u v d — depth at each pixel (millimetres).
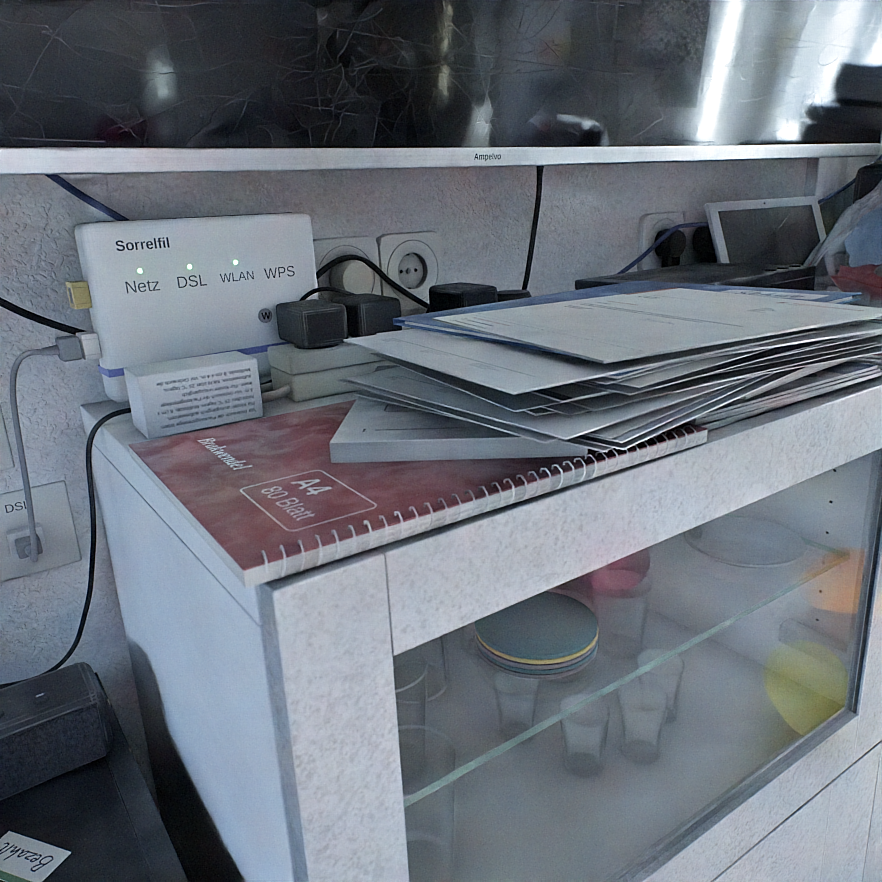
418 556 353
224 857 523
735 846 611
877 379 596
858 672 691
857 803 742
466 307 641
